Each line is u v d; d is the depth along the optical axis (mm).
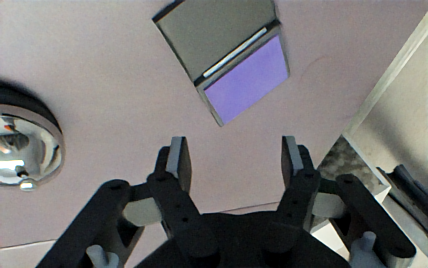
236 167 526
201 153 454
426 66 1876
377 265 132
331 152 1321
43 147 282
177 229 121
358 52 469
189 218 126
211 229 119
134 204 148
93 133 342
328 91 501
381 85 2049
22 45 255
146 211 153
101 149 363
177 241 121
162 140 398
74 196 395
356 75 509
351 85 522
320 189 160
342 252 2606
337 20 402
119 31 281
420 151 2010
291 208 133
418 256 2189
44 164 288
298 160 170
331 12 387
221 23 321
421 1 460
